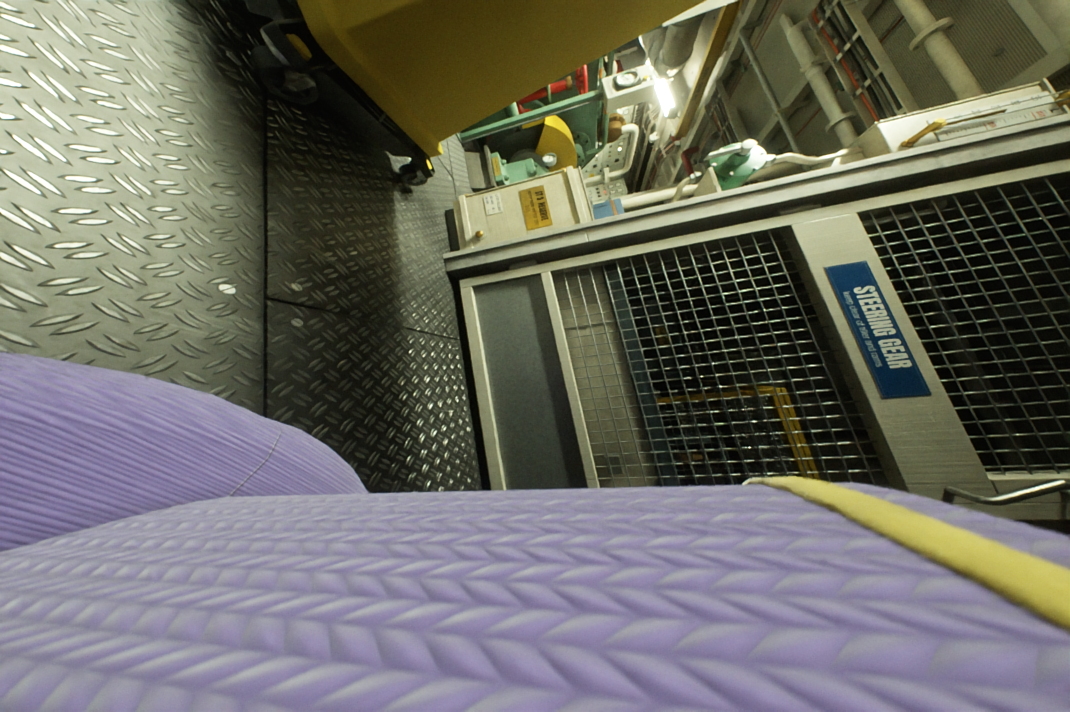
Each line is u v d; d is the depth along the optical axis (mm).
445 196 952
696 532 54
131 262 223
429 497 93
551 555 51
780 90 1887
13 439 84
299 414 321
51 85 205
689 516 60
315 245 396
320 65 360
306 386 336
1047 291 1024
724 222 701
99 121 224
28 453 85
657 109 3604
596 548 52
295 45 335
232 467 130
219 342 265
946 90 1150
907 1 1083
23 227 181
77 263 198
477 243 846
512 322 772
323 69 379
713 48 2192
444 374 664
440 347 675
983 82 1054
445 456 588
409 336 563
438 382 629
